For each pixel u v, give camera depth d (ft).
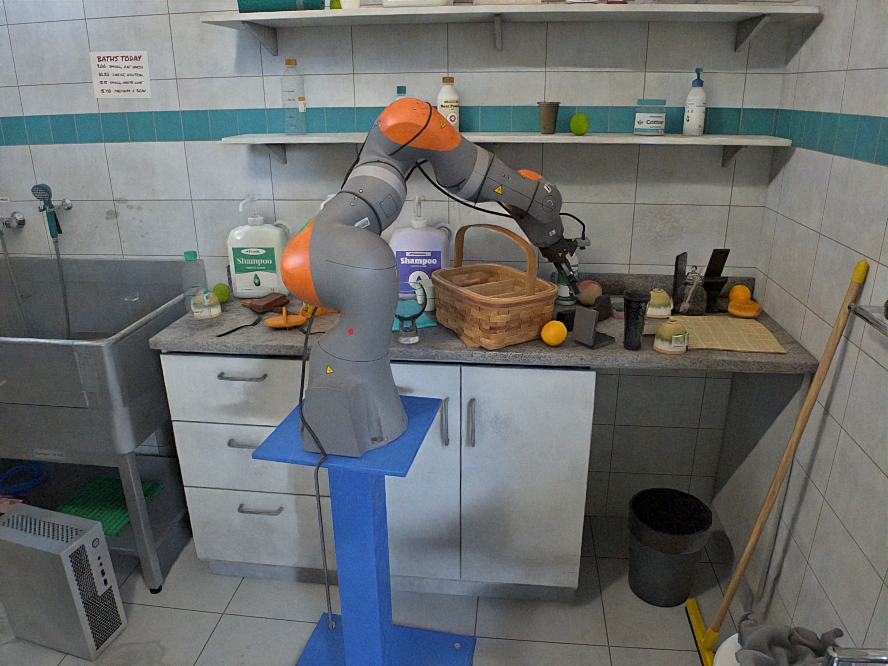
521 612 6.574
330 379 4.254
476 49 6.372
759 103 6.241
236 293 6.952
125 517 7.074
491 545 6.277
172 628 6.358
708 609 6.550
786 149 6.037
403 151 4.897
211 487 6.423
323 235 4.108
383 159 4.635
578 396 5.626
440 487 6.109
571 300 6.635
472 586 6.760
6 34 6.817
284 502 6.379
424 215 7.013
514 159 6.702
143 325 6.239
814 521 5.225
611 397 7.505
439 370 5.688
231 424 6.144
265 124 6.861
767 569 6.099
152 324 6.422
